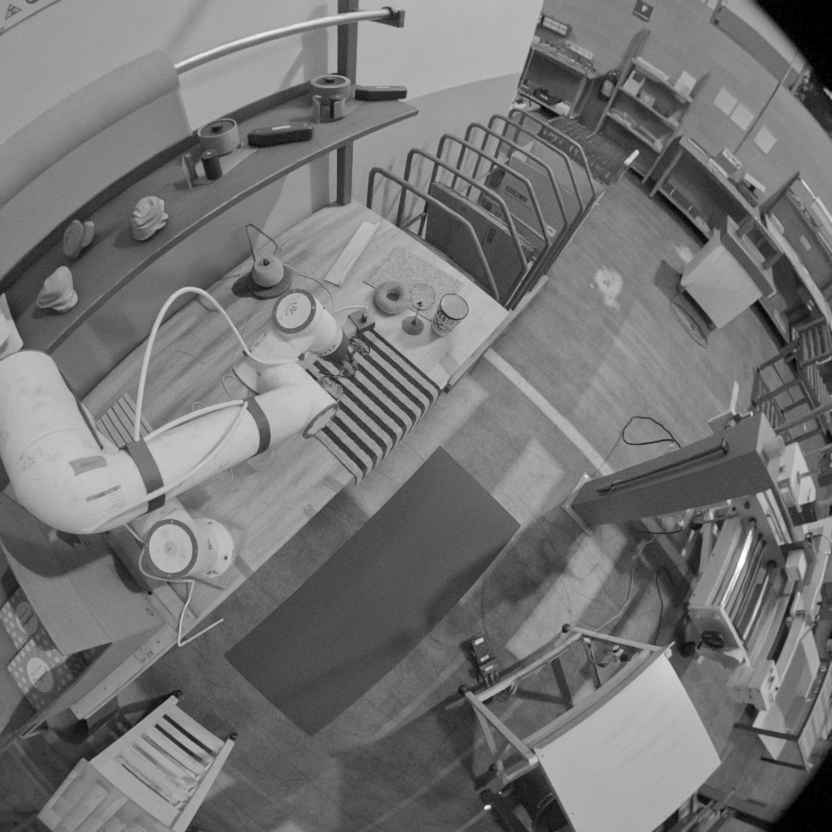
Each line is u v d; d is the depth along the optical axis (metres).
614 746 0.700
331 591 1.678
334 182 1.187
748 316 2.319
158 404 1.000
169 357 1.044
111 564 0.792
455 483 1.833
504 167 1.200
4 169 0.290
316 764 1.391
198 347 1.053
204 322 1.079
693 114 1.807
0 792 1.021
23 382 0.329
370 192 1.286
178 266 0.984
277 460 0.955
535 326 2.125
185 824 0.690
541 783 1.136
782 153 1.086
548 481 1.836
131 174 0.622
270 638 1.604
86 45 0.330
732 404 1.993
